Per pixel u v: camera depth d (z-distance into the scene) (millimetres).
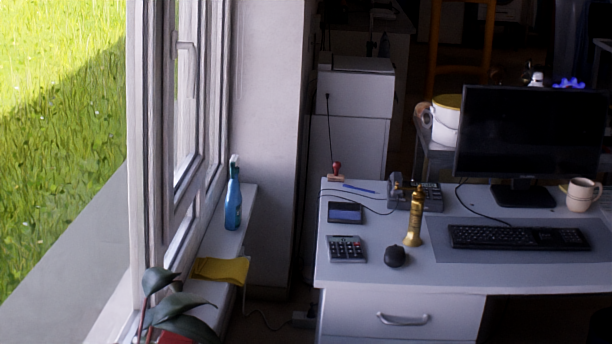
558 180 3920
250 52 2531
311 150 2895
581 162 1997
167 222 1553
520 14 8000
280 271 2659
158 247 1534
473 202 2045
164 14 1471
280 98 2540
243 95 2563
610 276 1510
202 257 2015
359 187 2189
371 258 1704
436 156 2252
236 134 2593
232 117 2584
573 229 1772
